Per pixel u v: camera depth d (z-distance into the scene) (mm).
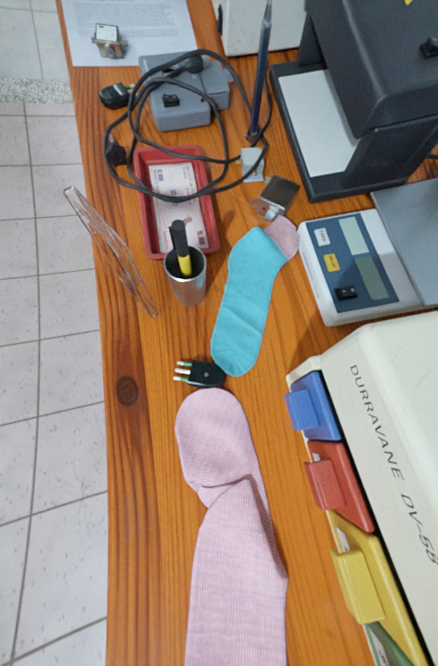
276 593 281
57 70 1673
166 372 353
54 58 1697
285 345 372
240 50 532
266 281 401
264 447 329
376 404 180
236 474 309
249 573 285
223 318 379
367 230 388
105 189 443
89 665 886
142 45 544
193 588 284
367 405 189
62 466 1029
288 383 341
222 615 280
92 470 1028
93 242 411
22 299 1230
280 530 305
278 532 304
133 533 298
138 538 297
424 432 160
